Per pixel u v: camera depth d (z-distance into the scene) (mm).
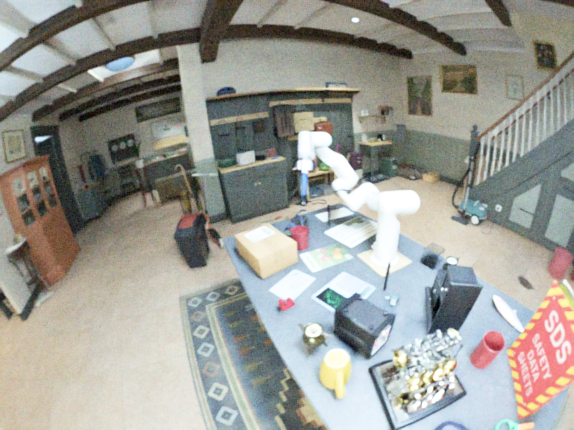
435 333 473
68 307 1689
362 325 553
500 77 2227
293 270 1000
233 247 1224
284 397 1090
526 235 1990
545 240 1702
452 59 2903
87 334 1412
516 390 294
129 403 931
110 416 786
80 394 843
